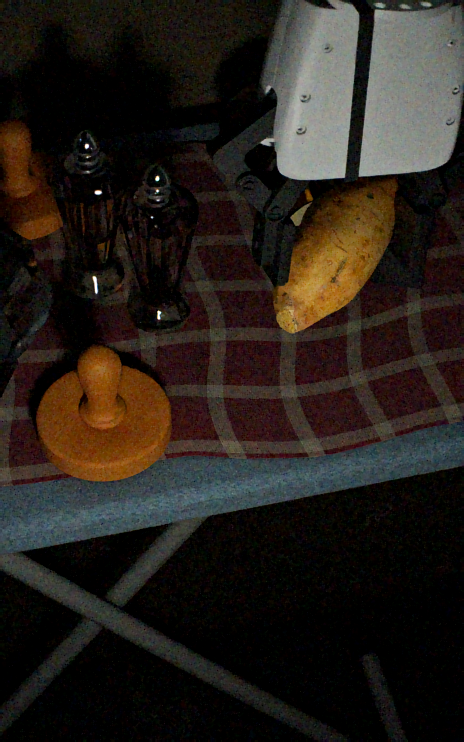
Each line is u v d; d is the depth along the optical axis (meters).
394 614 1.992
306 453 1.040
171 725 1.879
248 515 1.786
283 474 1.031
